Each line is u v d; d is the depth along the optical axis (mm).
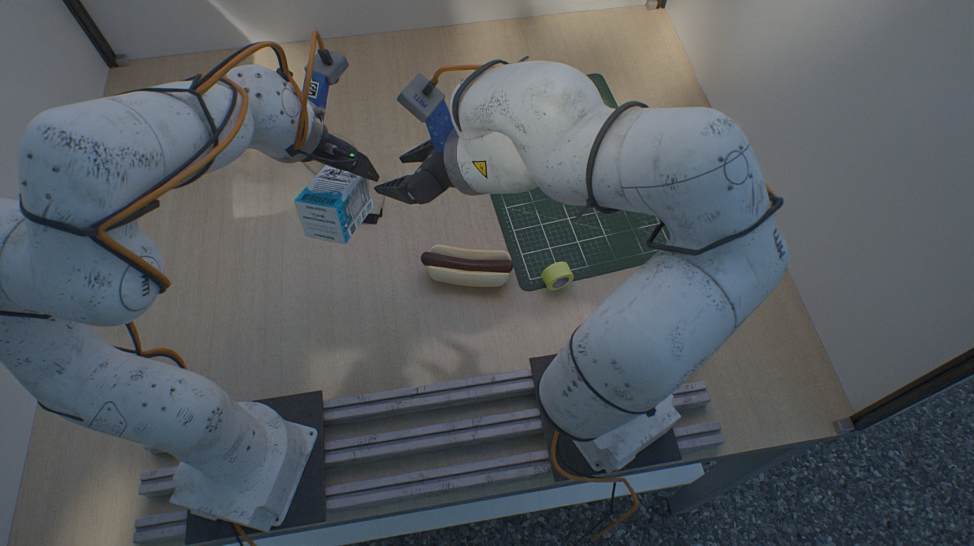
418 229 1053
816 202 913
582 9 1339
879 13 739
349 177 787
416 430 848
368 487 810
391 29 1303
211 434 606
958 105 648
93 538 805
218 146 479
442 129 630
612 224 1057
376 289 994
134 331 599
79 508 824
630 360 402
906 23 701
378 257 1024
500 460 828
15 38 962
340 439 872
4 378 837
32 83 990
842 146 838
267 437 754
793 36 911
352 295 988
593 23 1323
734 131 402
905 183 736
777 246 435
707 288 411
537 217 1064
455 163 619
